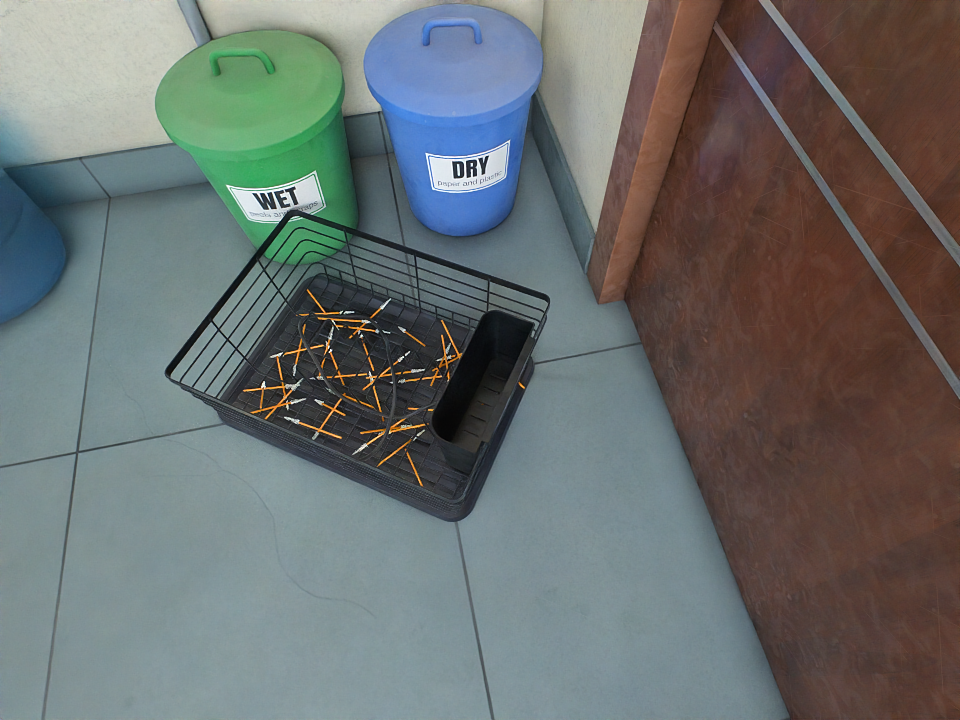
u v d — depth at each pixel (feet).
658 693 2.501
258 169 2.868
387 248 3.684
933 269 1.355
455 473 2.958
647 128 2.370
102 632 2.647
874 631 1.798
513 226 3.755
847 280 1.630
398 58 2.924
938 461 1.443
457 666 2.561
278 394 3.197
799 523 2.087
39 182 3.721
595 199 3.189
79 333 3.414
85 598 2.717
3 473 3.013
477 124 2.853
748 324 2.169
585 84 3.004
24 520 2.895
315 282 3.535
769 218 1.925
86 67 3.218
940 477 1.446
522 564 2.761
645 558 2.766
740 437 2.387
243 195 3.041
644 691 2.505
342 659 2.580
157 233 3.770
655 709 2.473
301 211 3.107
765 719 2.450
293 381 3.221
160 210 3.865
